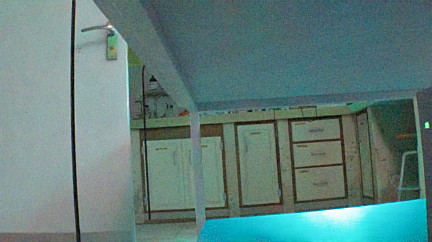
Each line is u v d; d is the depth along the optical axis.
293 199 3.410
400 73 1.280
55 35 1.671
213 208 3.404
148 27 0.637
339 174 3.417
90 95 1.642
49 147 1.609
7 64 1.648
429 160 0.629
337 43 0.912
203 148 3.469
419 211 1.258
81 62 1.659
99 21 1.685
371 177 3.101
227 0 0.641
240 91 1.440
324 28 0.803
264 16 0.722
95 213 1.582
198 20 0.723
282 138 3.466
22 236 1.556
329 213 1.484
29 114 1.624
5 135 1.608
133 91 4.104
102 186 1.597
